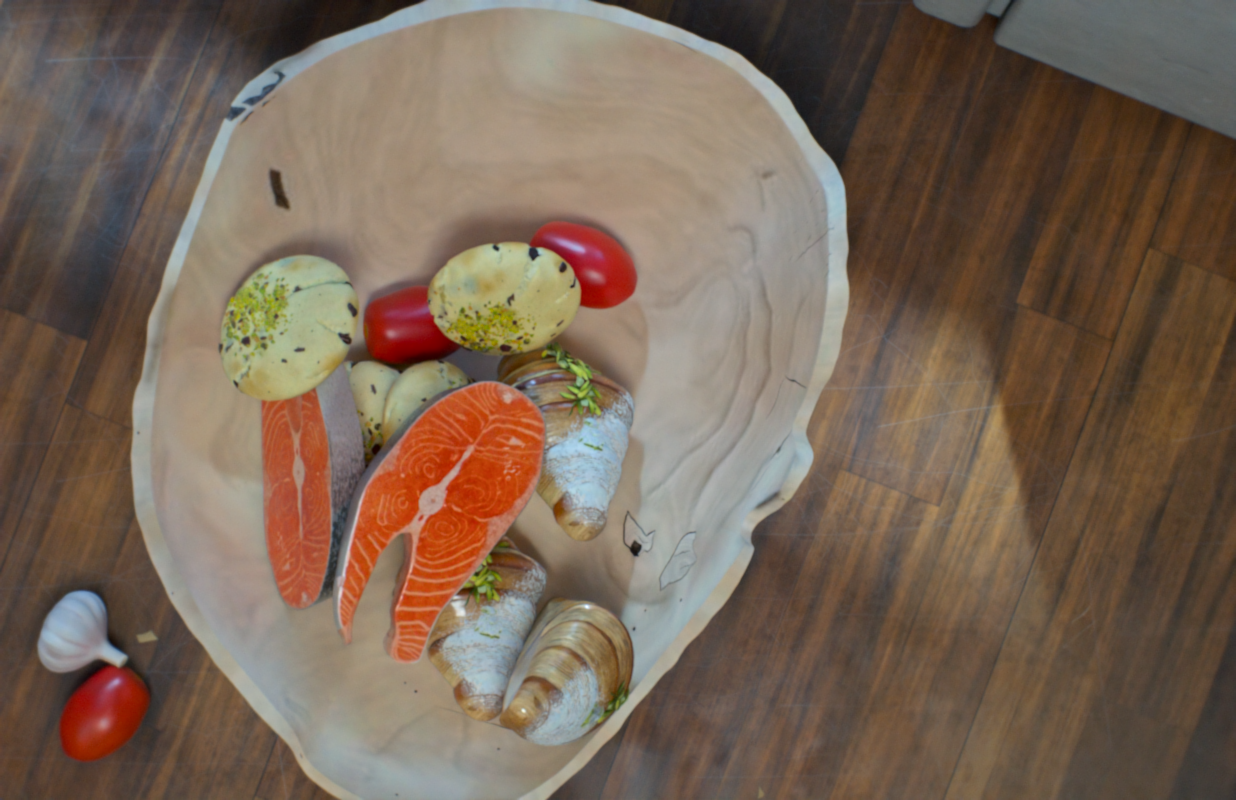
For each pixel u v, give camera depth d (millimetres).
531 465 1635
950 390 1875
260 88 1620
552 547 1740
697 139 1694
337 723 1660
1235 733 1862
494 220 1745
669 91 1677
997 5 1792
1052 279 1879
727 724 1862
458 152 1719
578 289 1683
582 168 1722
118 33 1887
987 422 1874
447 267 1661
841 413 1874
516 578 1674
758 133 1674
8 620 1865
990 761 1861
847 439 1873
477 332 1677
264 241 1676
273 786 1859
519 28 1669
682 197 1715
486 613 1658
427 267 1747
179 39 1887
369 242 1726
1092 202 1882
